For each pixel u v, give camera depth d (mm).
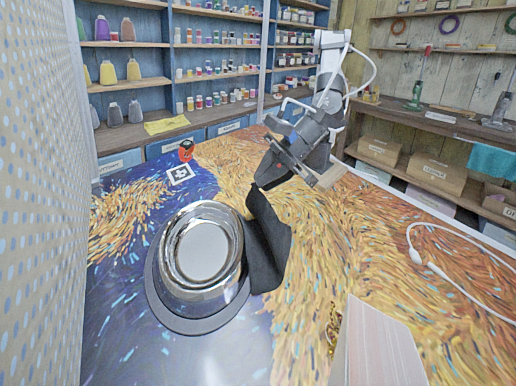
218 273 317
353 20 2137
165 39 933
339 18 2240
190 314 263
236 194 485
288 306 281
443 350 244
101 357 231
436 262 344
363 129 2174
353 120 2251
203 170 573
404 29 1759
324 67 438
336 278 316
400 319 270
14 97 149
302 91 1553
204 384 215
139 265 326
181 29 1046
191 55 1114
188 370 224
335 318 270
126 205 444
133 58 923
